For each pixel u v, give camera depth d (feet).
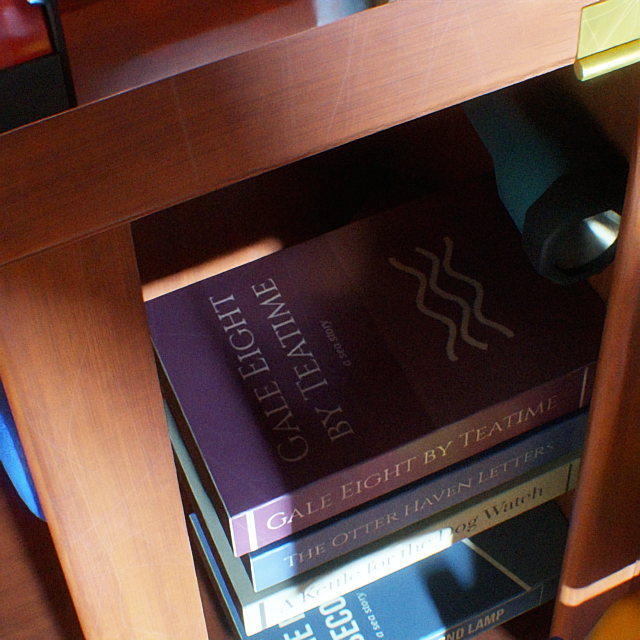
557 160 1.614
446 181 2.201
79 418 1.217
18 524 2.325
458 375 1.723
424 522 1.820
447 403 1.696
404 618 2.051
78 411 1.210
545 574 2.088
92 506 1.308
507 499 1.858
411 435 1.667
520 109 1.689
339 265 1.853
